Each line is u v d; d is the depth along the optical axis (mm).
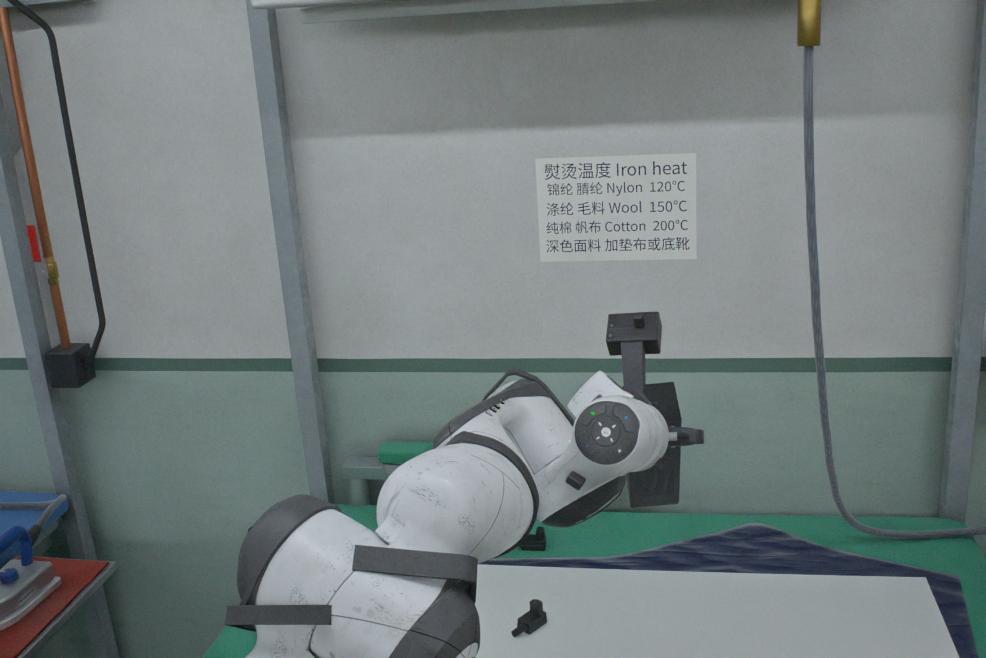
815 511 1973
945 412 1867
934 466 1903
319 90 1882
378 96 1867
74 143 2002
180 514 2237
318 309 2022
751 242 1832
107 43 1925
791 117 1752
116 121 1972
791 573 1707
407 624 737
